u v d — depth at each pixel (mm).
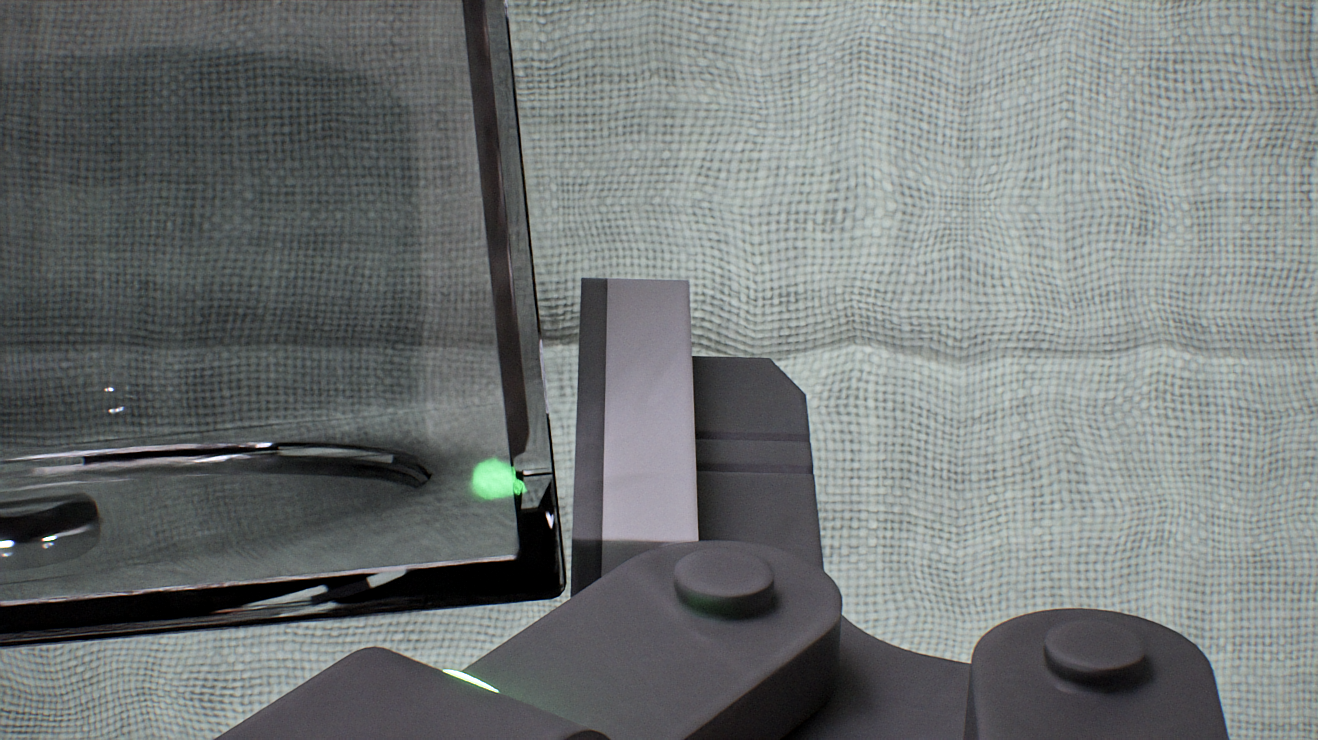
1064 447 263
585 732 146
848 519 263
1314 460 261
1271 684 263
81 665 264
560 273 260
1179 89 258
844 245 261
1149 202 259
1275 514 261
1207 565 262
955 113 259
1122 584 263
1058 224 260
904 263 261
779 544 182
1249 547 261
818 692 165
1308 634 262
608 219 260
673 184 260
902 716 166
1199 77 257
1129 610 263
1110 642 160
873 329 262
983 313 262
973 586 264
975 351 262
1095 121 259
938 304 262
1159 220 260
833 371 262
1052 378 262
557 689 158
